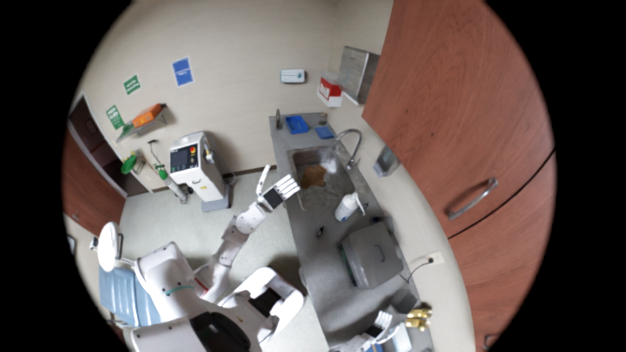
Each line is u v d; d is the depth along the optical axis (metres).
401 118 0.333
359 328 0.449
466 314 0.190
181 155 1.008
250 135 1.603
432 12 0.100
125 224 1.101
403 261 0.683
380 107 0.400
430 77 0.205
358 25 0.621
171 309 0.103
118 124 0.621
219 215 1.642
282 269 1.363
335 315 0.503
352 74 0.725
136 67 0.420
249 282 0.949
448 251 0.412
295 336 0.895
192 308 0.133
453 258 0.377
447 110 0.196
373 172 0.950
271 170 2.181
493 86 0.076
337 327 0.459
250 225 0.478
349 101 1.041
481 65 0.079
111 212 0.888
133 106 0.651
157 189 1.603
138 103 0.674
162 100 0.832
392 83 0.322
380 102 0.393
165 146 1.207
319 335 0.916
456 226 0.207
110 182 0.963
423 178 0.301
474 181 0.164
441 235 0.463
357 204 0.709
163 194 1.647
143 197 1.510
